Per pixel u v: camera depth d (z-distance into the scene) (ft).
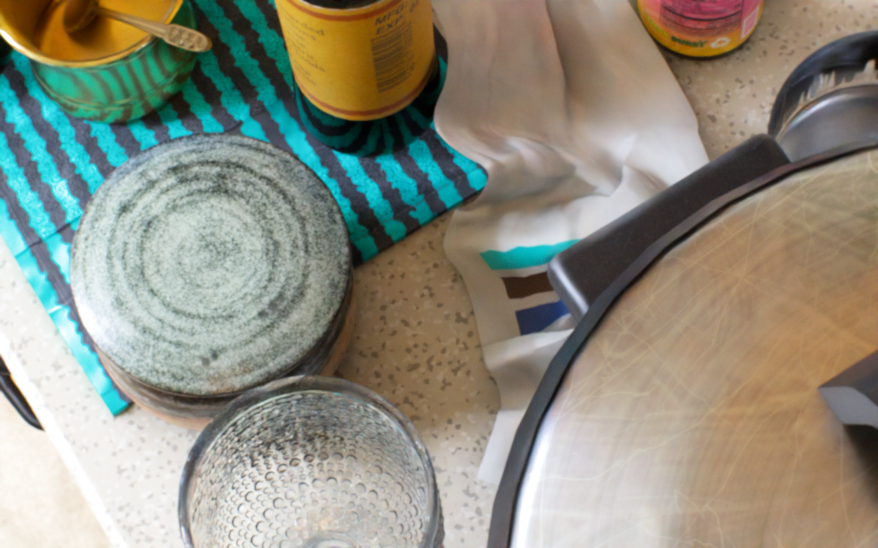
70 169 3.249
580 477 2.218
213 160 2.931
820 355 2.210
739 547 2.149
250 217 2.896
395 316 3.167
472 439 3.103
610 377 2.255
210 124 3.263
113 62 3.034
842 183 2.316
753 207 2.318
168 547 3.072
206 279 2.869
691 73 3.270
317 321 2.863
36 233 3.219
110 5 3.322
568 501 2.213
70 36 3.309
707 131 3.239
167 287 2.867
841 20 3.288
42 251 3.209
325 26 2.855
